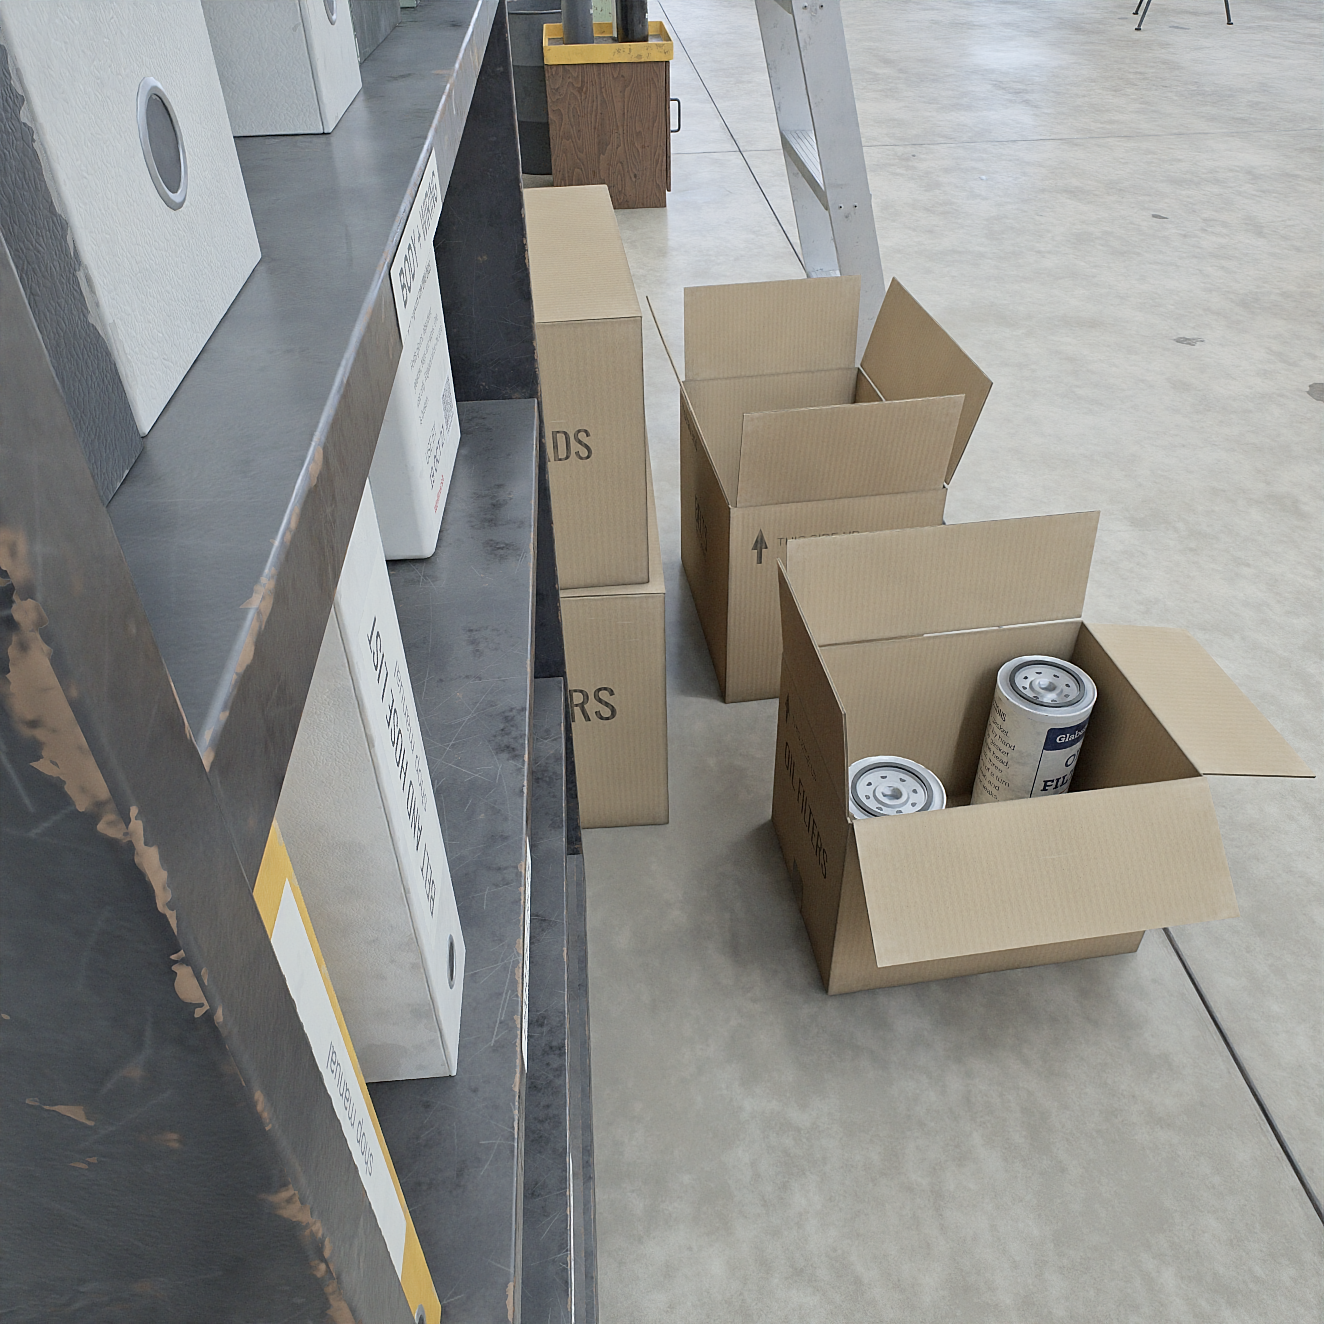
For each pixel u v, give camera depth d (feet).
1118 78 18.254
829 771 3.900
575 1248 3.401
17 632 0.286
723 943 4.543
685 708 5.728
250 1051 0.424
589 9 12.093
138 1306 0.527
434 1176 1.461
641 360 3.745
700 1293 3.477
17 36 0.528
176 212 0.723
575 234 4.347
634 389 3.806
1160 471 7.644
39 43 0.550
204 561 0.544
